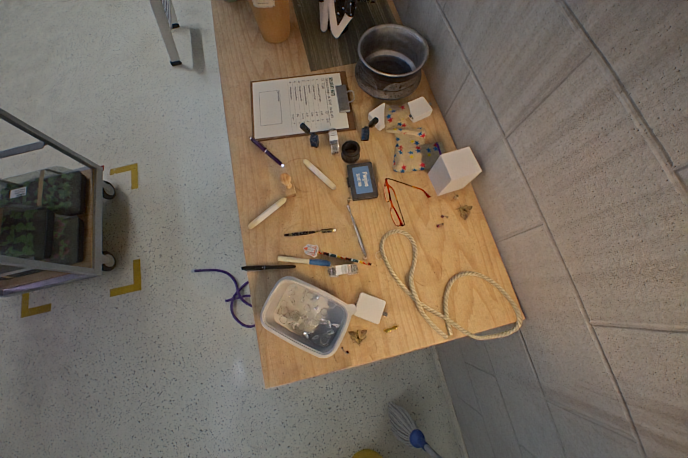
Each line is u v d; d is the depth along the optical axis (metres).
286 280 0.547
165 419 1.274
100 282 1.456
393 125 0.715
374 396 1.305
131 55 1.906
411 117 0.718
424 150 0.692
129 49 1.923
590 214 0.392
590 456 0.484
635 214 0.332
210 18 2.002
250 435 1.258
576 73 0.363
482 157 0.614
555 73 0.393
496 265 0.616
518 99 0.474
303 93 0.744
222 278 1.463
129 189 1.610
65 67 1.883
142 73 1.858
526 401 0.652
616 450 0.426
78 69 1.876
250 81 0.762
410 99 0.743
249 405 1.293
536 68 0.423
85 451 1.232
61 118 1.758
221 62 0.782
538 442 0.636
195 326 1.394
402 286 0.594
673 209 0.292
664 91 0.275
